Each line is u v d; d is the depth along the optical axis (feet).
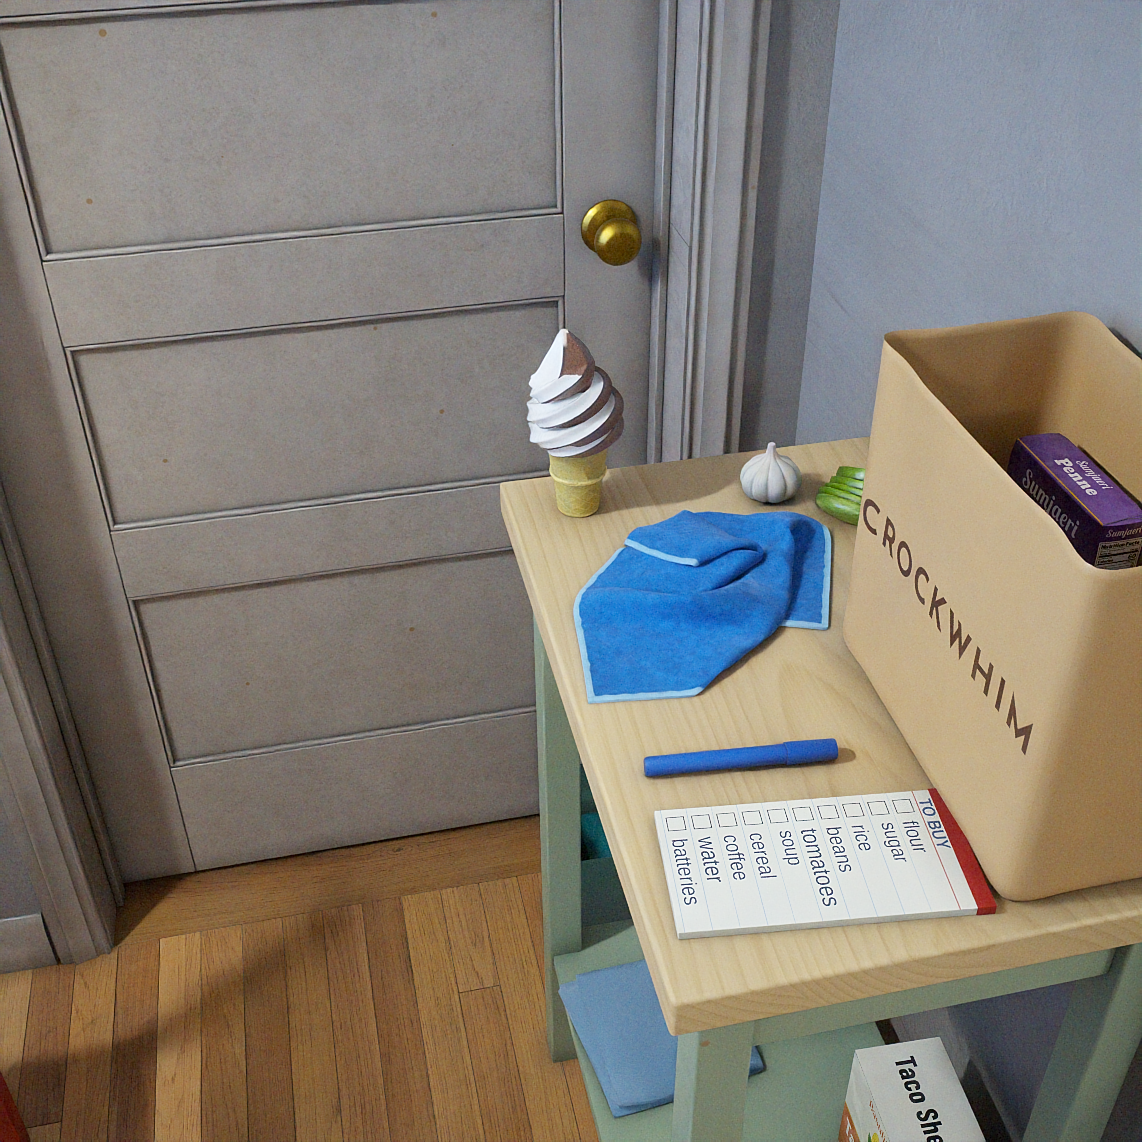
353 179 4.833
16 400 5.003
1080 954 2.895
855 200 4.541
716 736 3.293
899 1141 4.136
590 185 5.003
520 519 4.059
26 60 4.377
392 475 5.576
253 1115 5.573
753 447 5.406
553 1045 5.679
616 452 5.710
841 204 4.660
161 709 6.016
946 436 2.812
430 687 6.279
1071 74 3.217
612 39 4.712
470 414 5.490
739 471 4.264
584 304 5.279
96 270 4.790
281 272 4.941
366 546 5.713
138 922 6.381
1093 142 3.167
